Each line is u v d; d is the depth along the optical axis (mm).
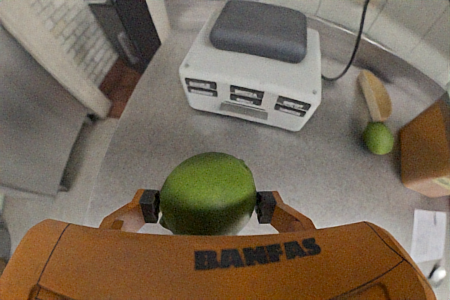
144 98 367
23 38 447
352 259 65
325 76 357
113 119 1374
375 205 297
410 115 357
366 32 313
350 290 52
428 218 279
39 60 626
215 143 335
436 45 220
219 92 278
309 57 259
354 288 52
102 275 52
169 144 336
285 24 229
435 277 229
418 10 182
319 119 349
